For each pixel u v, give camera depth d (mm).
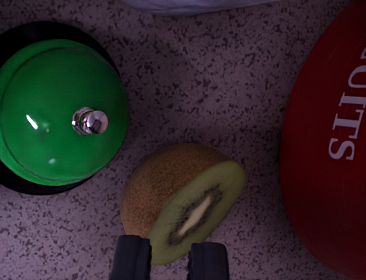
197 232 231
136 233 215
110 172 240
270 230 279
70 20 219
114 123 186
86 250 245
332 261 273
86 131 173
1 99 189
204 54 244
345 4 264
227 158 206
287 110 262
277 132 267
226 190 220
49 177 192
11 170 202
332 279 301
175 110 245
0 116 188
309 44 262
